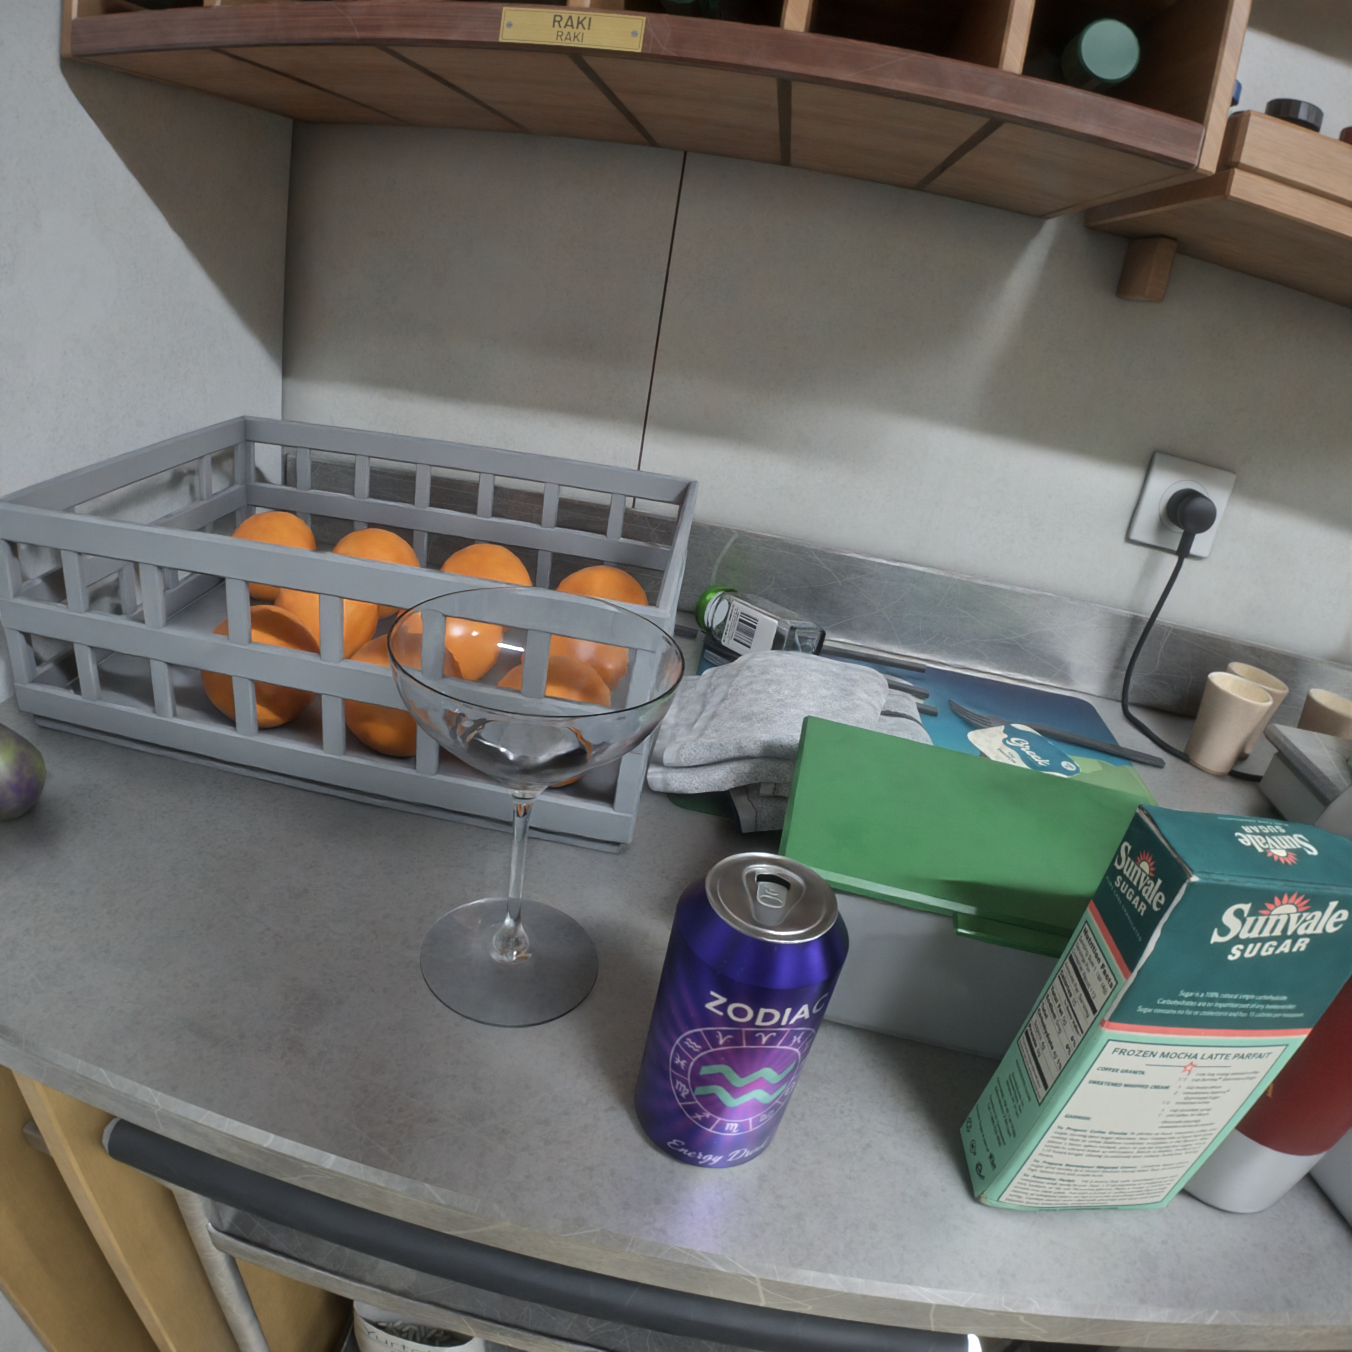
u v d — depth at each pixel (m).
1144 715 0.760
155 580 0.426
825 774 0.406
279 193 0.699
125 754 0.479
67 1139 0.367
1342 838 0.245
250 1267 0.606
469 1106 0.313
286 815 0.456
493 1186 0.283
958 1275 0.268
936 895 0.331
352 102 0.574
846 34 0.584
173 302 0.603
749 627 0.691
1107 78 0.348
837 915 0.273
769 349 0.717
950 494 0.742
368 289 0.748
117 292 0.540
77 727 0.483
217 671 0.445
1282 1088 0.265
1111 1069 0.252
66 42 0.407
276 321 0.754
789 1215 0.287
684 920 0.272
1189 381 0.661
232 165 0.622
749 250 0.685
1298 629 0.729
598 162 0.673
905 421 0.723
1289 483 0.677
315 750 0.460
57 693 0.467
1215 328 0.638
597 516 0.792
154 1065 0.299
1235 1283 0.262
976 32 0.420
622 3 0.429
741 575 0.793
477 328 0.749
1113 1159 0.272
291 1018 0.335
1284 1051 0.249
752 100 0.436
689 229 0.685
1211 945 0.229
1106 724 0.728
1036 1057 0.280
